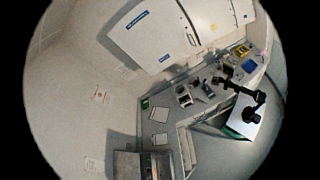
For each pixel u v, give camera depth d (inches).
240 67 25.49
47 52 10.46
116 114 37.49
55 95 13.71
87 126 21.65
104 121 29.72
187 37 21.65
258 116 12.03
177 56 26.59
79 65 28.41
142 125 46.48
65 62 20.87
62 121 13.10
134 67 40.60
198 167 32.88
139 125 45.45
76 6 11.04
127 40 21.24
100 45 29.33
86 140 17.99
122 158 18.86
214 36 20.47
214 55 36.71
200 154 39.57
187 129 55.05
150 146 34.82
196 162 36.79
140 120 48.52
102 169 14.57
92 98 29.66
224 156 26.63
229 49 32.39
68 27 16.47
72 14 12.89
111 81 45.02
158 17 17.16
